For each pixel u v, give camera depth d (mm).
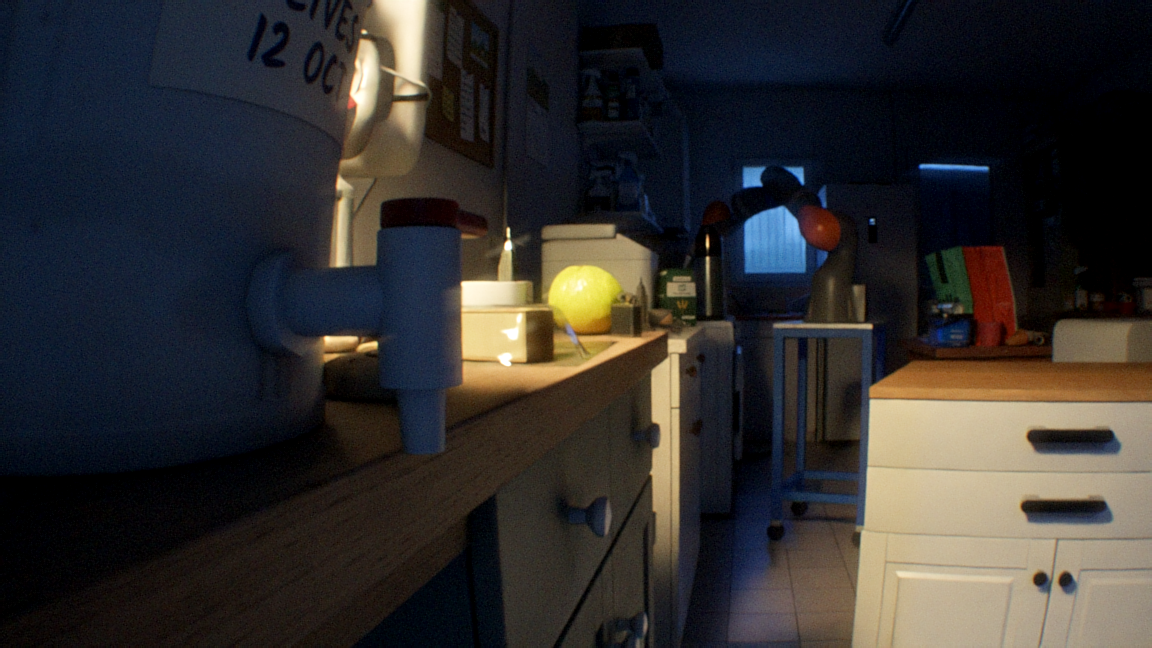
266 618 141
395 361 194
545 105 2727
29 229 134
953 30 3827
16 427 134
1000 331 2754
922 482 1266
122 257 156
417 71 922
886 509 1297
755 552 2684
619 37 3227
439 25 1674
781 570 2476
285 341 201
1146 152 3107
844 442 4766
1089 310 4098
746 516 3170
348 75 253
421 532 234
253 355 202
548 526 482
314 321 201
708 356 3154
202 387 182
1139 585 1054
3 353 131
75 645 81
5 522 103
